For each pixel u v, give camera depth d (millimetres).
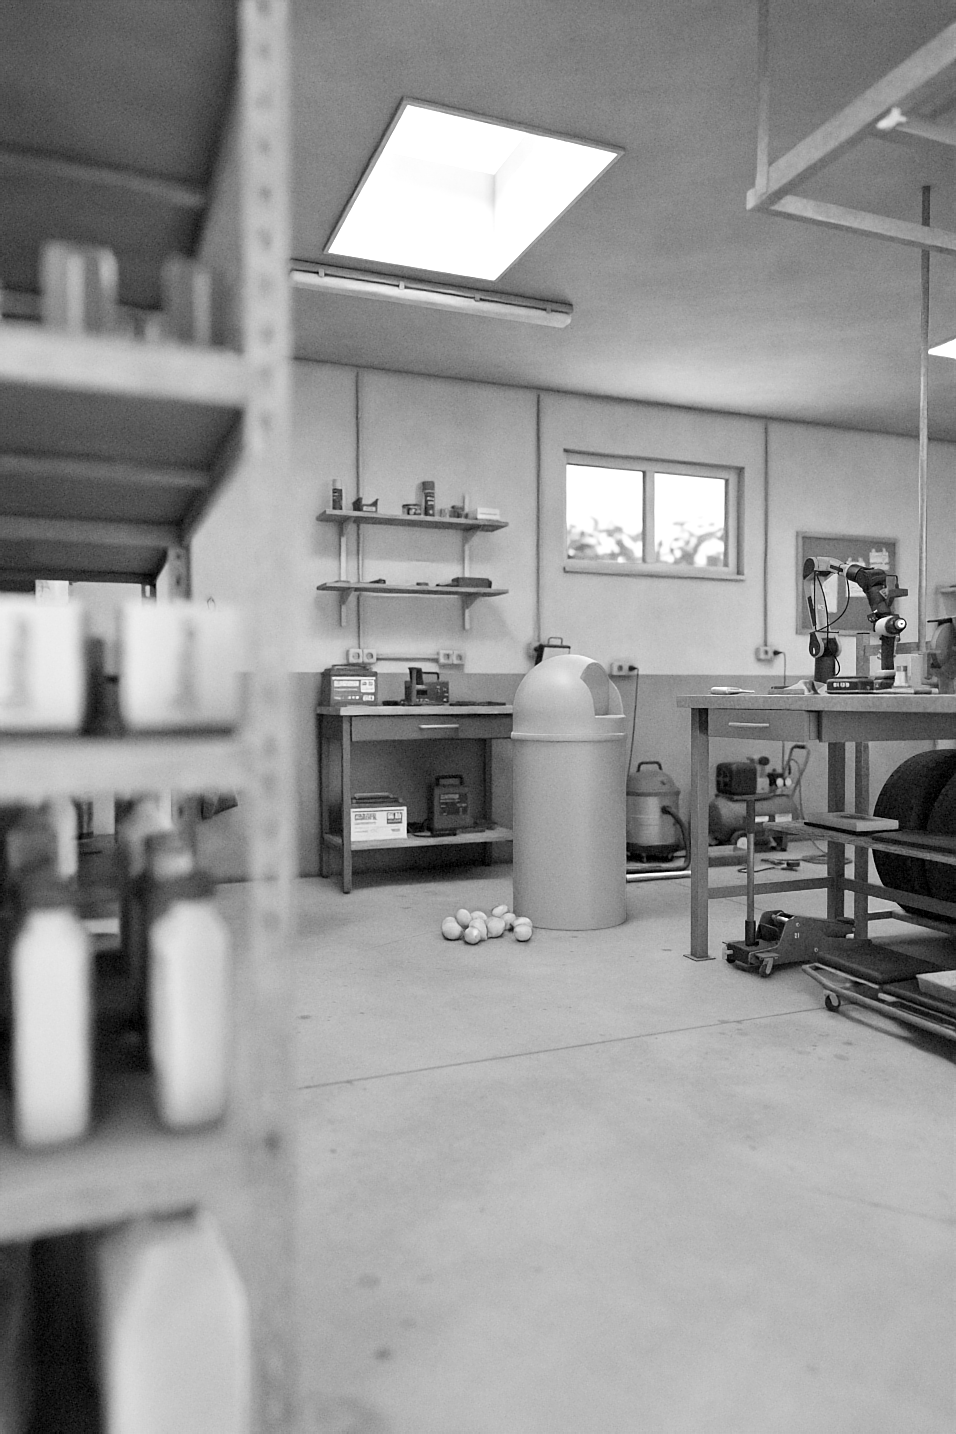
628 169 3066
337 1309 1436
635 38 2455
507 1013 2770
